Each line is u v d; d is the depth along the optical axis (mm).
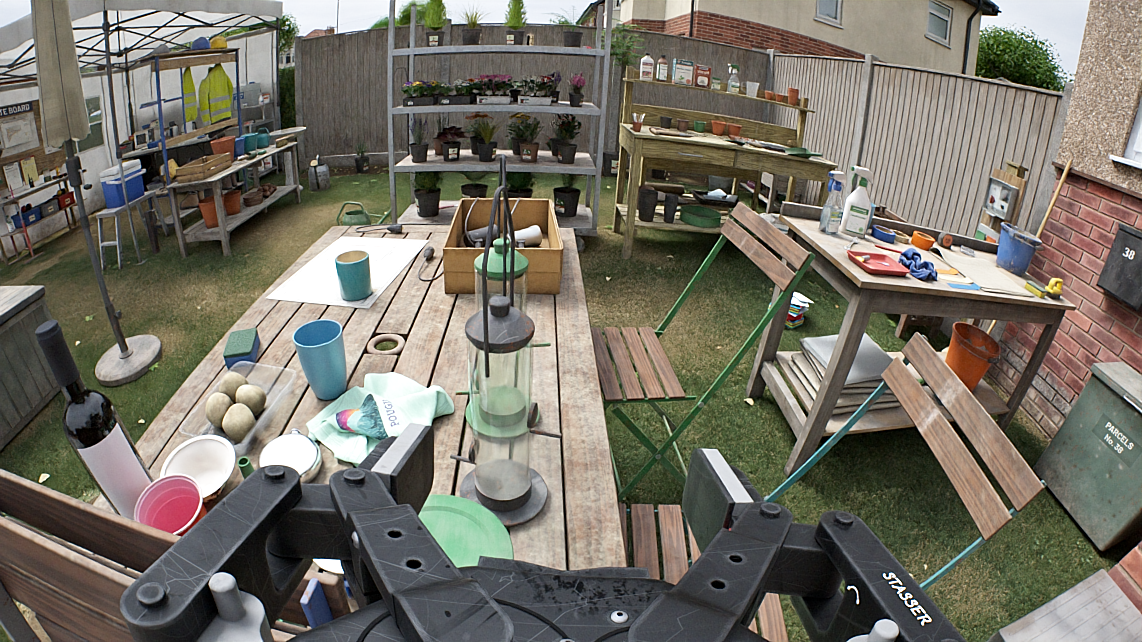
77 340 1956
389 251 1309
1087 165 1329
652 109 3293
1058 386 1591
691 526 132
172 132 4627
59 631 209
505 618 55
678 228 3191
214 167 2996
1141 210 1067
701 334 2442
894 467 1583
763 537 89
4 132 2647
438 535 410
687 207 3451
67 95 1146
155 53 2775
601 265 3124
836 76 3808
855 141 3638
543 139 5742
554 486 635
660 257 3306
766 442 1755
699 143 2861
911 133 2867
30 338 1350
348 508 87
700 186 5401
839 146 3956
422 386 784
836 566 82
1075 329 1493
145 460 556
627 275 3030
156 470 546
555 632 62
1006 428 1714
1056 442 1300
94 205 4447
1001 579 1017
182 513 431
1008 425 1747
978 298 1197
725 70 5290
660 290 2859
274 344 880
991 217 1935
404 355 882
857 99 3532
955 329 1680
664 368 1351
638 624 55
